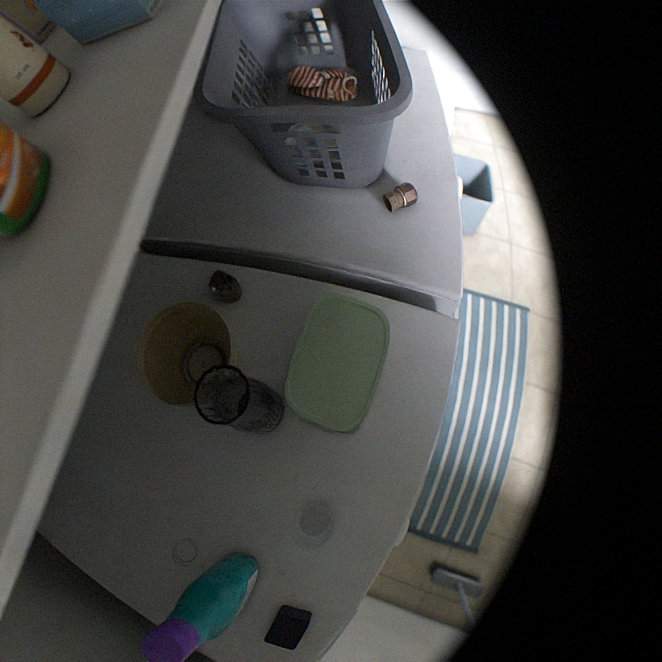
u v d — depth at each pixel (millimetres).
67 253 215
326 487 415
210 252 689
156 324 581
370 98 418
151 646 292
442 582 568
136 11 223
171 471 599
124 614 655
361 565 334
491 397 669
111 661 485
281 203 557
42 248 233
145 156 191
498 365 660
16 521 193
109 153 213
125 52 239
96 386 757
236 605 356
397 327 385
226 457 540
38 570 746
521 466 498
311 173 473
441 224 333
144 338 583
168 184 749
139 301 733
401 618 625
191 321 588
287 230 543
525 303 570
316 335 399
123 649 529
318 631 334
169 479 597
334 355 377
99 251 197
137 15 229
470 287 790
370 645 512
